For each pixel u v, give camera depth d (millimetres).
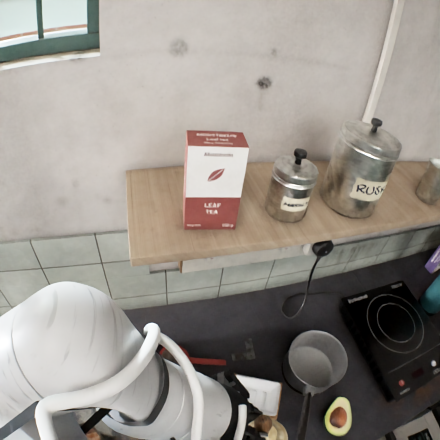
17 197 512
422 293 931
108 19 365
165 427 176
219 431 219
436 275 1004
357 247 908
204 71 460
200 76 464
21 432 111
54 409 101
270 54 463
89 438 524
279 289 919
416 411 599
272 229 454
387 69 508
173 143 535
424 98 593
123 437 543
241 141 369
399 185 607
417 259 1068
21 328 117
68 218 579
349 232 474
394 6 420
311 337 730
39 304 123
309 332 714
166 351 705
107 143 500
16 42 412
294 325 822
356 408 625
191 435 183
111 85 435
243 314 840
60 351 112
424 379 616
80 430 149
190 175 376
